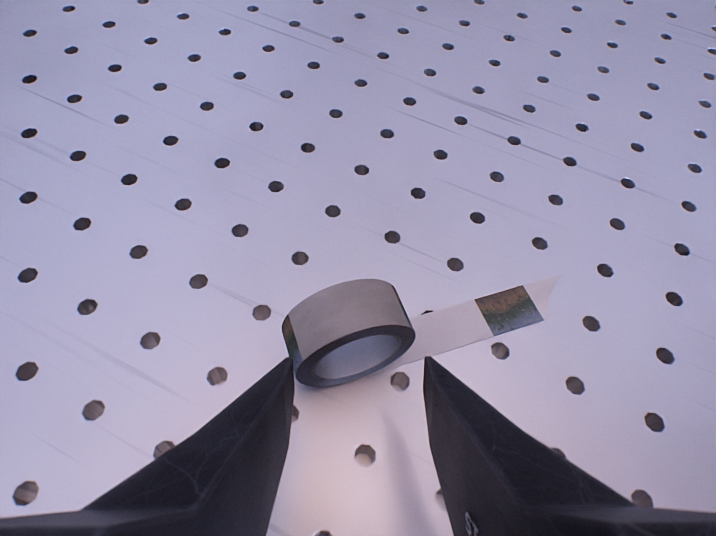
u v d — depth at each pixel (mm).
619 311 174
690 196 207
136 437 140
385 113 222
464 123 227
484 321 168
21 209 180
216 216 185
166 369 152
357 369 150
